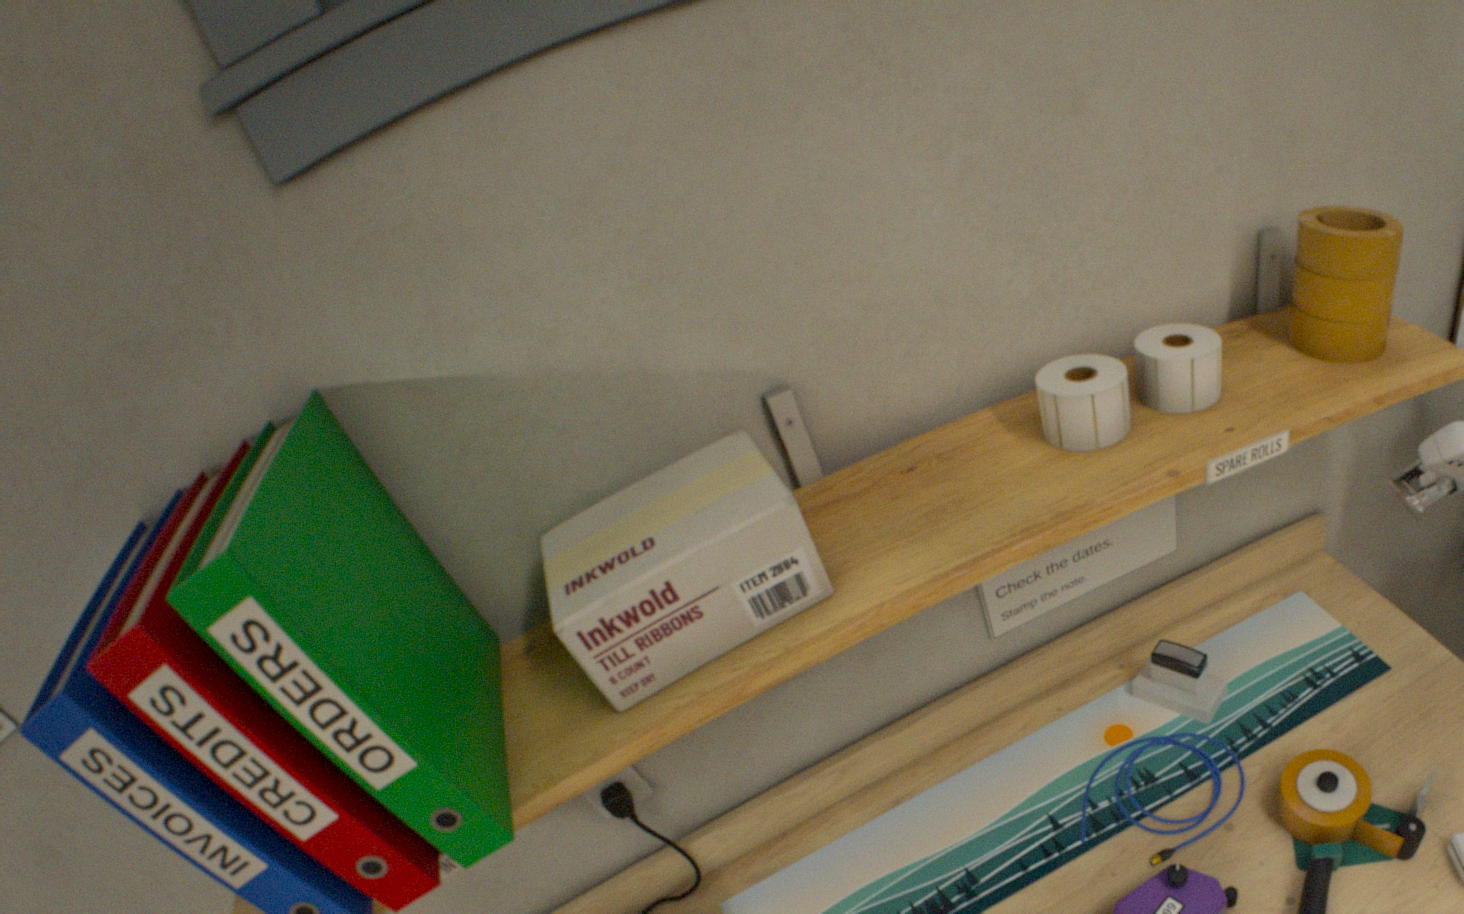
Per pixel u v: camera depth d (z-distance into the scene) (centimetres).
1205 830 98.0
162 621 28.2
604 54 39.3
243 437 40.5
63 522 32.9
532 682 61.6
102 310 27.6
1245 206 76.9
